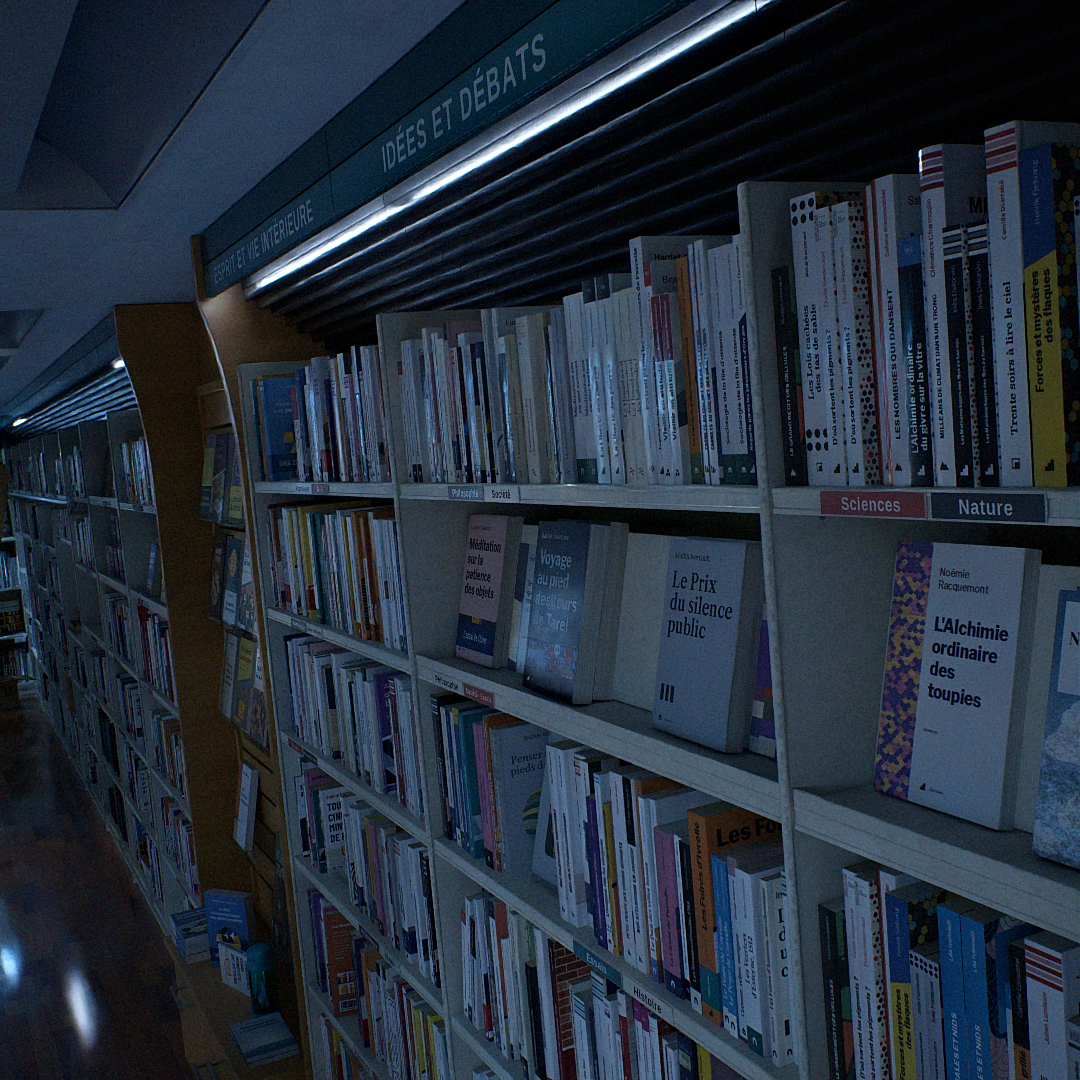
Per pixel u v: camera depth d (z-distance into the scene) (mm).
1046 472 804
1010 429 825
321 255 2112
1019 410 816
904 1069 994
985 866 864
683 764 1209
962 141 1046
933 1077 959
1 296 3235
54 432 7955
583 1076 1542
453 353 1652
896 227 894
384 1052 2370
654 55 1149
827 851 1076
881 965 1025
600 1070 1494
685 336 1158
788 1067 1148
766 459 1026
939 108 1029
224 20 1378
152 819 4841
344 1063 2605
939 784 1000
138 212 2291
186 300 3654
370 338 2503
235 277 2339
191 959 3467
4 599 10450
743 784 1120
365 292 2186
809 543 1052
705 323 1119
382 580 2003
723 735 1220
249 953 3080
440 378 1690
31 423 8122
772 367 1027
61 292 3257
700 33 1082
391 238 1884
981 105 989
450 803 1859
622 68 1200
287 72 1513
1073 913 799
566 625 1511
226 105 1634
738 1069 1185
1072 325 786
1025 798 943
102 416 5963
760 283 1018
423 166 1493
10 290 3141
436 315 1851
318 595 2344
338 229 2010
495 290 1899
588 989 1549
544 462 1456
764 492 1027
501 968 1751
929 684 1020
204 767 3774
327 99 1647
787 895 1064
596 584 1488
